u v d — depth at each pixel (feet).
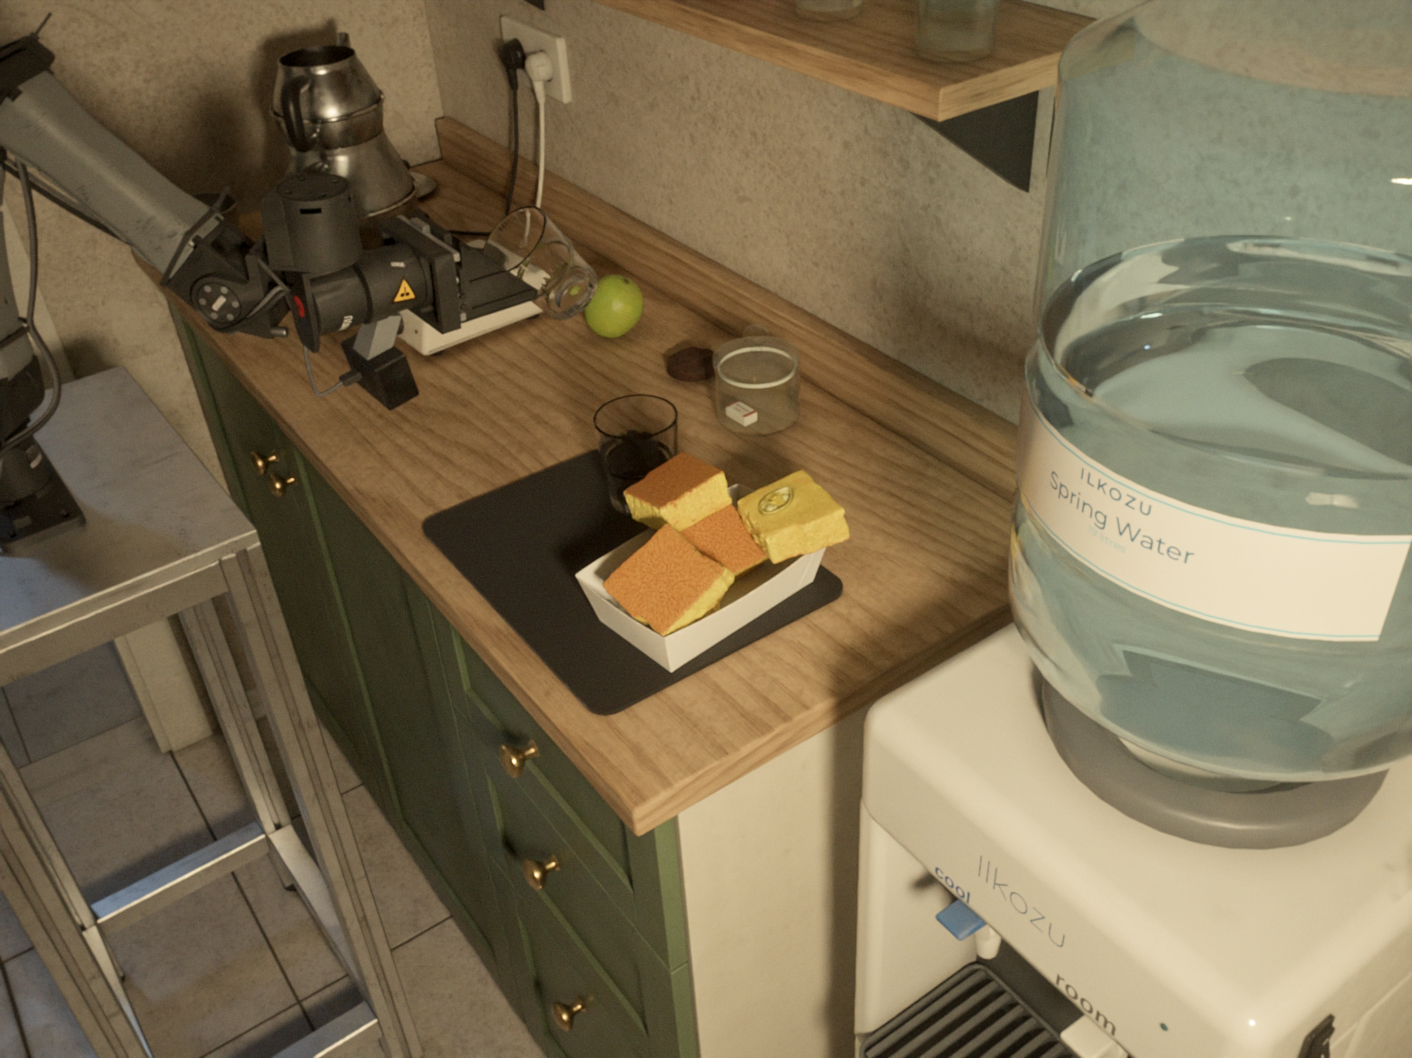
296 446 4.845
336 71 5.043
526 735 3.809
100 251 5.836
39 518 3.979
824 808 3.490
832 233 4.221
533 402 4.474
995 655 2.873
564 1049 5.078
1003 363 3.781
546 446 4.237
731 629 3.390
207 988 5.995
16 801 5.281
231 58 5.783
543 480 4.051
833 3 3.291
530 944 4.862
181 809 6.908
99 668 7.880
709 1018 3.648
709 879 3.324
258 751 5.881
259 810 6.040
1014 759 2.619
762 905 3.534
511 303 3.831
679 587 3.216
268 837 6.137
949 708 2.747
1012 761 2.615
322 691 6.734
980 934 2.908
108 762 7.224
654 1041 3.833
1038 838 2.464
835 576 3.582
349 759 6.704
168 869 5.999
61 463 4.297
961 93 2.742
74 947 4.215
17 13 5.230
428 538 3.849
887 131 3.816
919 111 2.780
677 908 3.311
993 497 3.869
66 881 5.573
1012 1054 3.381
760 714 3.179
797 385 4.471
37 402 3.975
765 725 3.148
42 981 6.075
